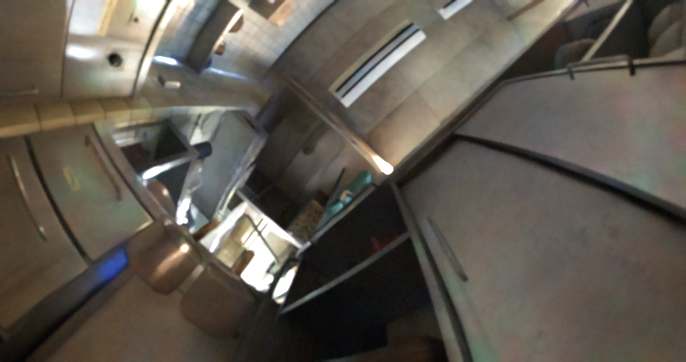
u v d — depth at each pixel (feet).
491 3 3.554
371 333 2.177
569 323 0.212
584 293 0.220
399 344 0.544
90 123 0.619
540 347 0.236
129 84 0.886
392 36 4.690
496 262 0.555
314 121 5.969
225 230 6.112
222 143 3.196
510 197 0.683
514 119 0.874
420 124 5.979
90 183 0.540
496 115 1.085
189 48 2.212
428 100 5.604
